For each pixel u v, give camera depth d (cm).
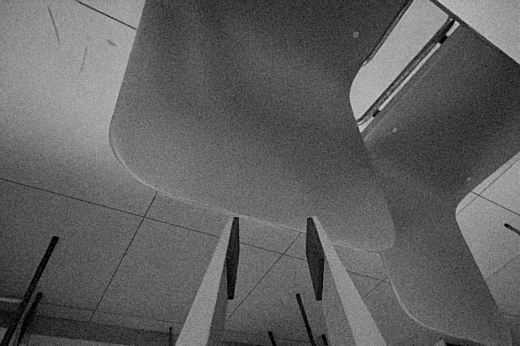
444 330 64.6
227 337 212.2
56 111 112.8
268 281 185.0
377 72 122.4
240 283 182.3
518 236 196.6
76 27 99.2
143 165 35.8
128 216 143.5
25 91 107.5
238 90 53.4
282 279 185.9
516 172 164.6
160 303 181.7
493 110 83.1
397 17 68.1
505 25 38.5
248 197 40.7
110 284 166.7
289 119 56.0
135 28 101.9
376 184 57.0
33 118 112.9
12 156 119.7
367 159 60.5
